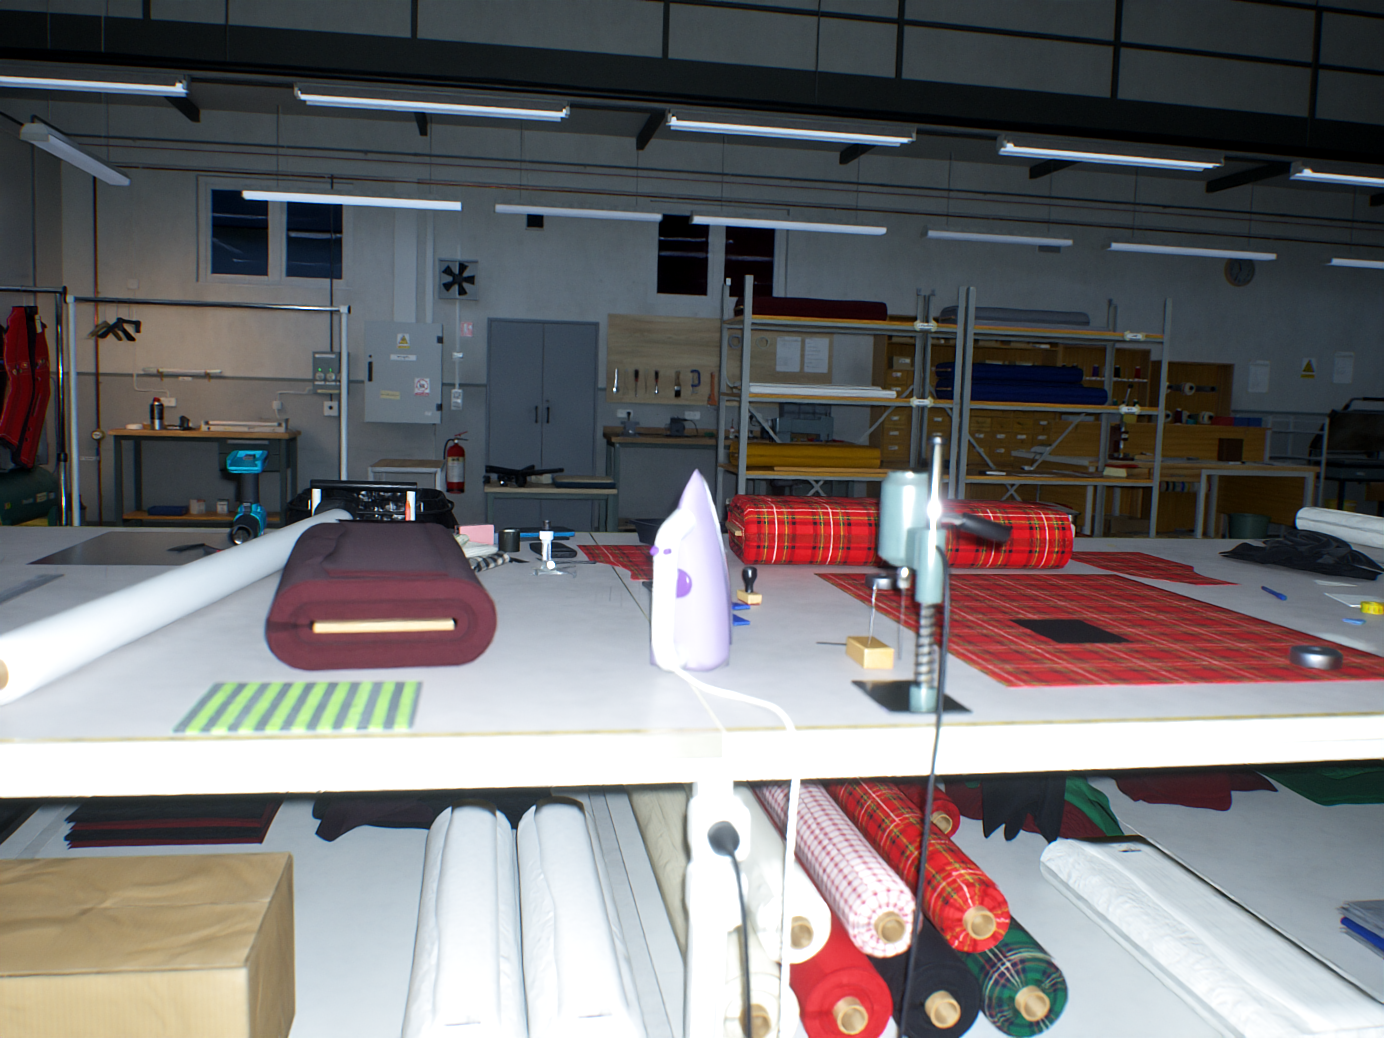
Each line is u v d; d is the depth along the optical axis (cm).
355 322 945.6
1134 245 965.2
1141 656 181.9
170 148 905.0
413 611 158.0
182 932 151.2
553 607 207.3
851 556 262.8
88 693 141.5
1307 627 211.2
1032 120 882.2
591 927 178.7
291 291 934.0
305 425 947.7
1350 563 283.1
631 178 971.7
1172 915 205.4
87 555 246.5
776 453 608.6
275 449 891.7
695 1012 142.2
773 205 995.4
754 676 162.0
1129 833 271.1
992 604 224.0
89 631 150.4
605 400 988.8
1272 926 201.8
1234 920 203.1
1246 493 903.0
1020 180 1031.9
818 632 193.3
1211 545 332.3
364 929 211.1
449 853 206.0
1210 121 908.1
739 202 983.9
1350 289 1102.7
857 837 199.0
